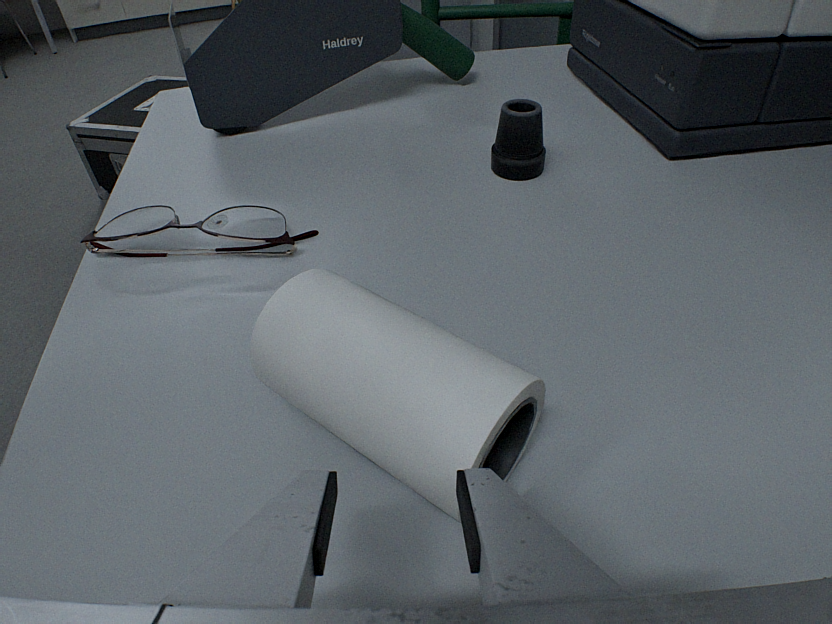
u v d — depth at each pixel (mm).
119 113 1909
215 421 241
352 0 412
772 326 268
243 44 407
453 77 506
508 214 349
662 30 366
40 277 1734
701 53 336
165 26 3930
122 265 329
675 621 66
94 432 238
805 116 382
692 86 350
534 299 290
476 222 344
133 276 320
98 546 199
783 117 379
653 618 67
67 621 64
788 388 239
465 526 125
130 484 219
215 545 199
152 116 497
